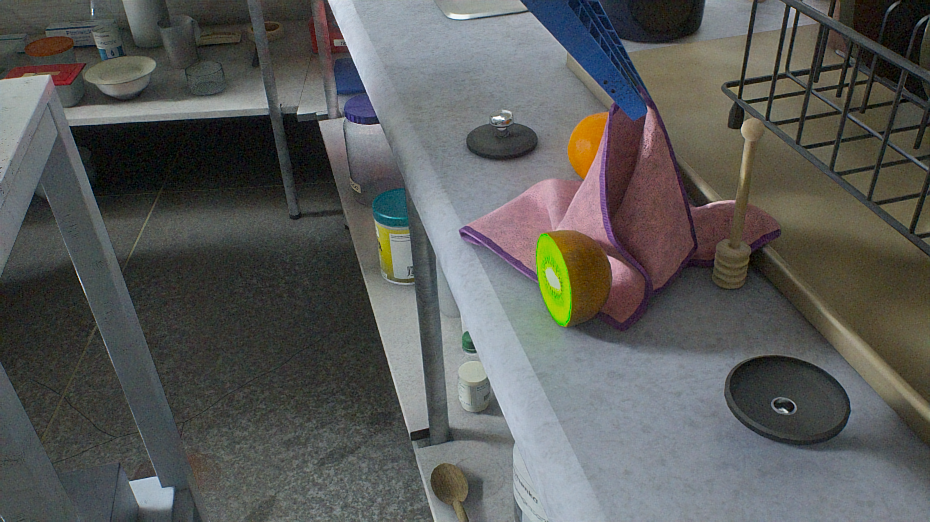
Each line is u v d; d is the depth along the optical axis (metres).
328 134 1.963
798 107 0.702
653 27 0.826
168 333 1.911
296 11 2.575
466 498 1.106
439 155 0.672
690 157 0.643
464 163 0.660
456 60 0.826
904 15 0.583
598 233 0.488
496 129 0.675
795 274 0.503
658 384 0.456
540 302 0.517
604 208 0.479
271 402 1.720
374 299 1.455
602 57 0.470
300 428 1.659
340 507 1.501
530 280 0.535
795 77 0.689
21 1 2.518
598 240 0.492
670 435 0.426
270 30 2.523
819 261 0.530
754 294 0.514
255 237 2.213
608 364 0.470
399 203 1.438
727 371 0.462
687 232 0.519
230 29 2.546
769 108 0.628
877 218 0.566
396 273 1.473
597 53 0.469
